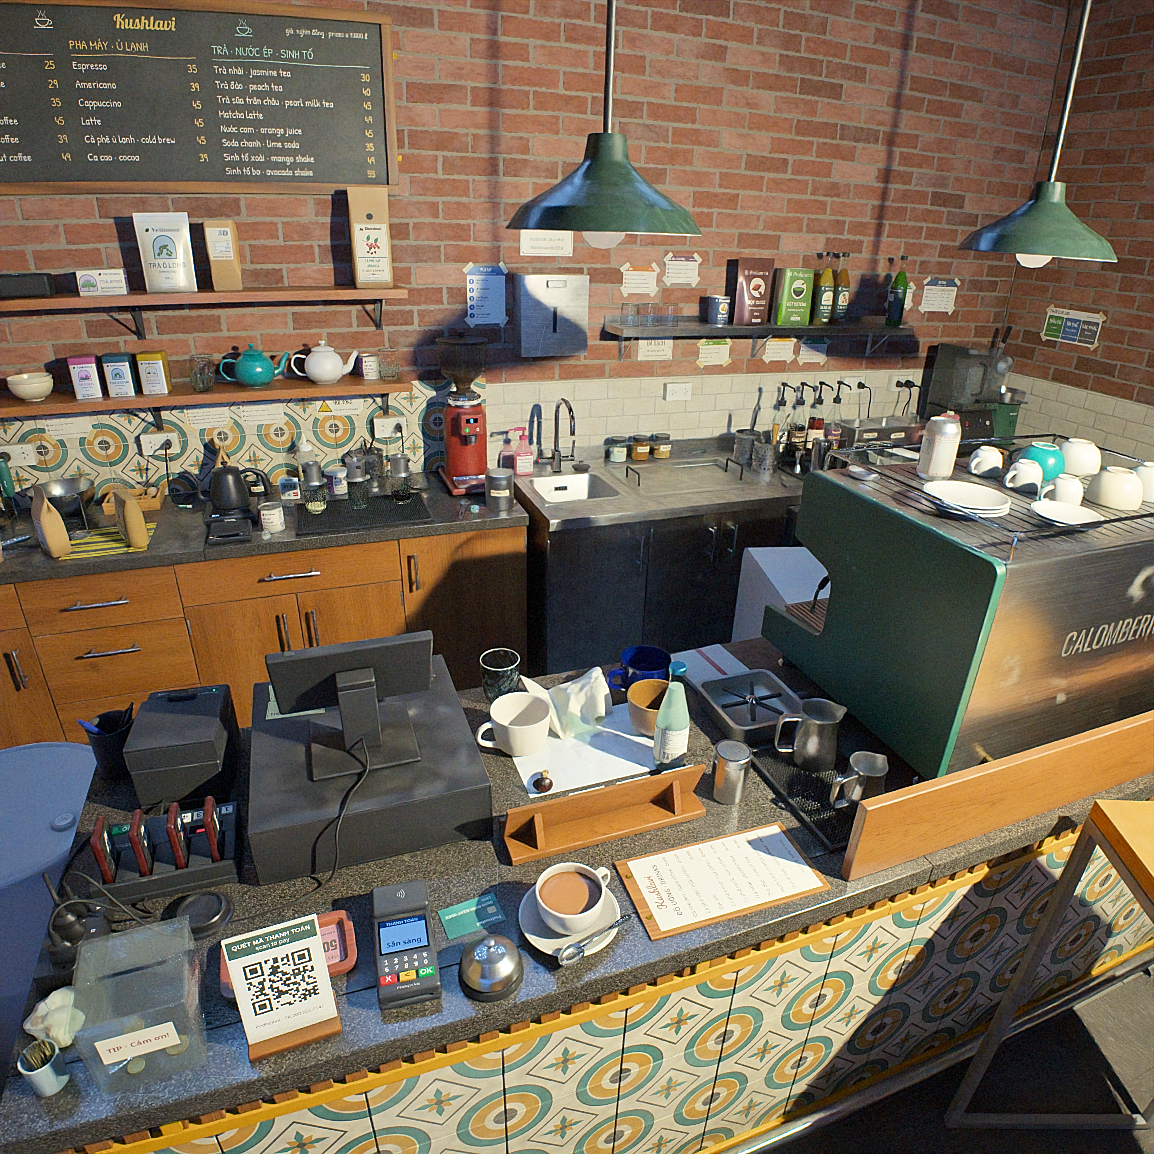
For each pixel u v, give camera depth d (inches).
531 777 52.32
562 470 120.82
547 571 104.48
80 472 100.58
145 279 90.28
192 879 41.61
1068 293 133.23
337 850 42.11
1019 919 59.48
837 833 47.73
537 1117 46.28
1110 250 44.63
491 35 96.33
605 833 46.76
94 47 81.82
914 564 48.16
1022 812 48.68
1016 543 42.20
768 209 120.24
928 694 48.36
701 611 117.32
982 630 43.67
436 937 40.12
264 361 97.90
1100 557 45.04
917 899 50.78
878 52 115.33
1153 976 77.21
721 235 119.29
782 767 53.56
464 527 99.38
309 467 95.93
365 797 43.82
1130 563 46.54
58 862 52.88
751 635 94.47
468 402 107.31
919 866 45.52
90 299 85.68
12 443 95.89
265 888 42.61
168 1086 31.99
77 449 99.26
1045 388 140.62
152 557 86.69
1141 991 75.58
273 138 92.40
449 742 48.81
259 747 47.60
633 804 48.88
